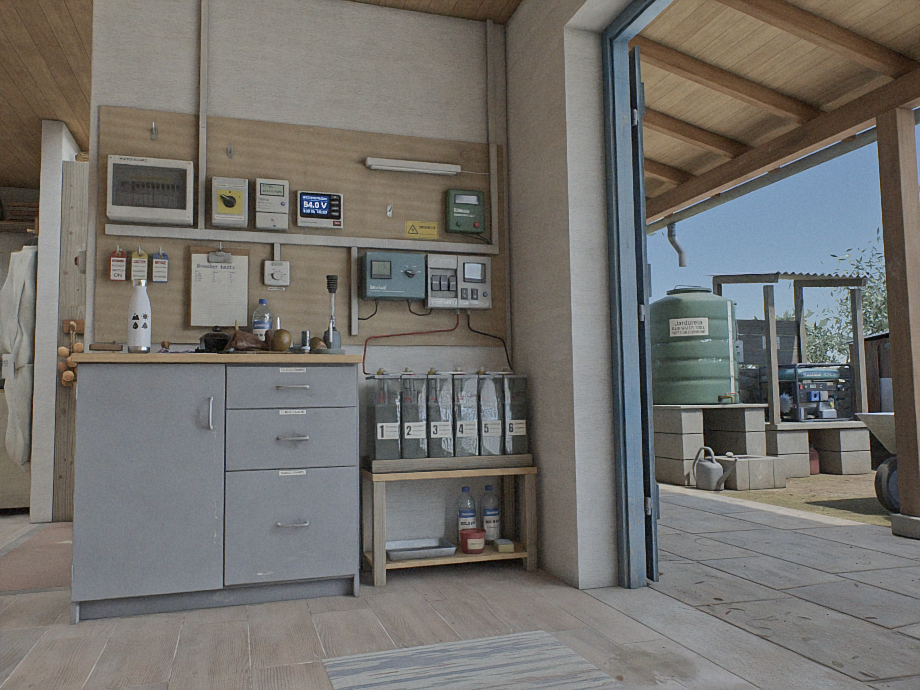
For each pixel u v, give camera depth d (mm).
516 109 3173
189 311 2759
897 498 4030
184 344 2784
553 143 2797
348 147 3030
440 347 3096
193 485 2352
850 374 6261
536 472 2857
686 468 5457
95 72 2764
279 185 2869
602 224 2700
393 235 3060
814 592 2478
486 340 3150
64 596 2563
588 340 2644
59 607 2425
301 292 2923
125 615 2314
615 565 2605
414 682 1730
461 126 3207
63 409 4241
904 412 3436
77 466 2254
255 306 2864
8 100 4062
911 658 1849
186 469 2349
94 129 2747
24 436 4243
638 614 2254
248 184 2893
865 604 2327
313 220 2931
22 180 5511
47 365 4234
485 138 3238
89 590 2237
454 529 3051
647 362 2660
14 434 4196
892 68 3450
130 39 2812
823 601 2368
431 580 2714
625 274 2640
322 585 2507
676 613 2259
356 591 2502
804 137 4072
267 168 2921
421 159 3125
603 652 1923
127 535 2281
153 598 2343
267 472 2426
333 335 2817
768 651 1913
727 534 3531
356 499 2527
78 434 2262
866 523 3771
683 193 5173
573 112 2701
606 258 2694
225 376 2428
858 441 6085
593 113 2727
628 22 2596
